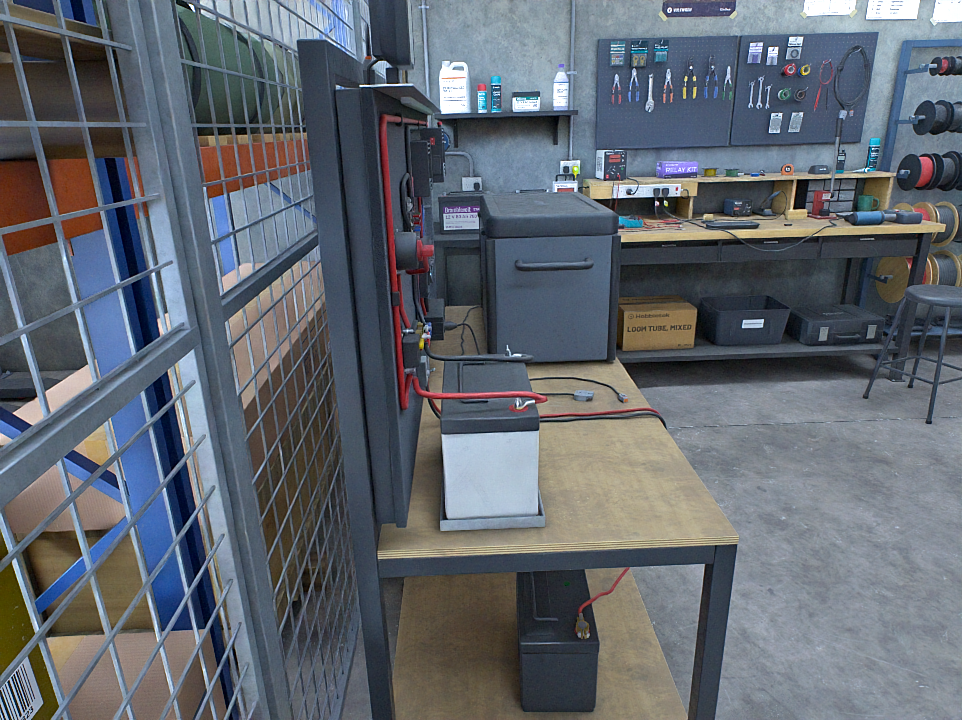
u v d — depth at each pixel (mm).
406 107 1415
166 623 1269
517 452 1128
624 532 1141
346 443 1038
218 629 1376
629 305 3751
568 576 1581
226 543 878
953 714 1640
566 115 3743
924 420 3220
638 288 4184
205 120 1681
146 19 686
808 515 2477
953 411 3308
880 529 2381
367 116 877
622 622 1706
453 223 3453
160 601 1251
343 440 1036
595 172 3927
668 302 3791
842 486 2665
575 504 1229
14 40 498
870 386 3458
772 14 3662
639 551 1127
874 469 2786
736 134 3857
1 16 479
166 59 707
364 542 1103
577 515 1194
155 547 1209
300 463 2190
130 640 1063
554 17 3632
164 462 1161
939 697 1689
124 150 838
